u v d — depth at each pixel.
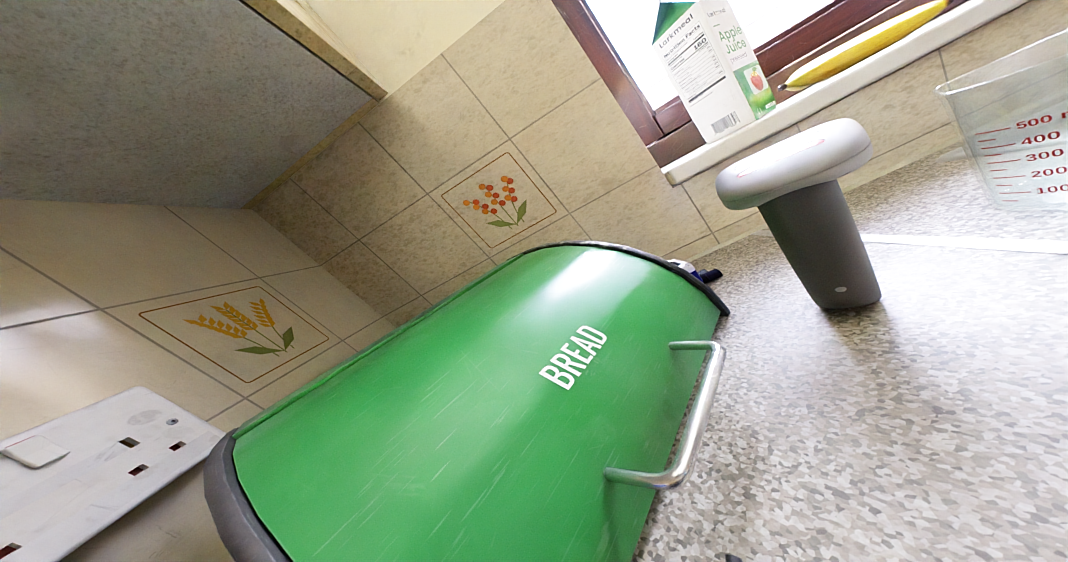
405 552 0.108
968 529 0.102
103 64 0.202
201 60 0.232
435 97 0.383
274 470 0.134
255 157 0.362
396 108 0.391
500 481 0.130
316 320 0.421
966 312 0.169
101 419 0.196
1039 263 0.174
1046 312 0.149
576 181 0.417
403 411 0.152
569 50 0.353
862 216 0.320
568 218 0.441
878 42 0.376
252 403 0.294
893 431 0.137
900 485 0.120
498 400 0.157
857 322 0.201
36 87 0.195
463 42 0.355
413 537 0.112
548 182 0.420
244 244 0.411
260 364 0.324
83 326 0.238
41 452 0.169
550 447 0.144
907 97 0.352
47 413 0.199
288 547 0.108
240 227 0.425
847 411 0.154
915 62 0.338
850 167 0.152
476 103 0.383
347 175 0.433
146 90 0.231
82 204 0.293
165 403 0.224
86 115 0.226
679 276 0.271
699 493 0.155
